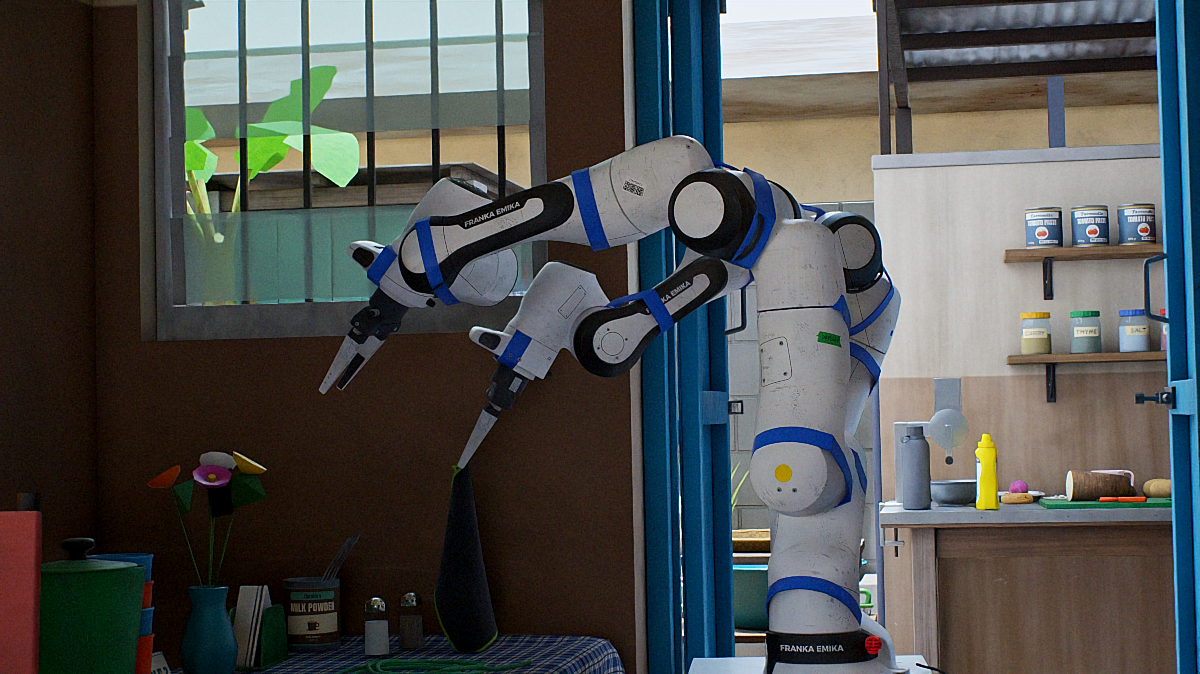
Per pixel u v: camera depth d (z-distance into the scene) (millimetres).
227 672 2634
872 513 8393
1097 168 5595
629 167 2489
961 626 5616
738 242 2376
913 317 5671
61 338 3210
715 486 3769
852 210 8455
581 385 3189
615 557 3169
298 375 3274
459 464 3002
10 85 3059
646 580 3271
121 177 3342
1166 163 3643
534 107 3310
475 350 3222
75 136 3282
